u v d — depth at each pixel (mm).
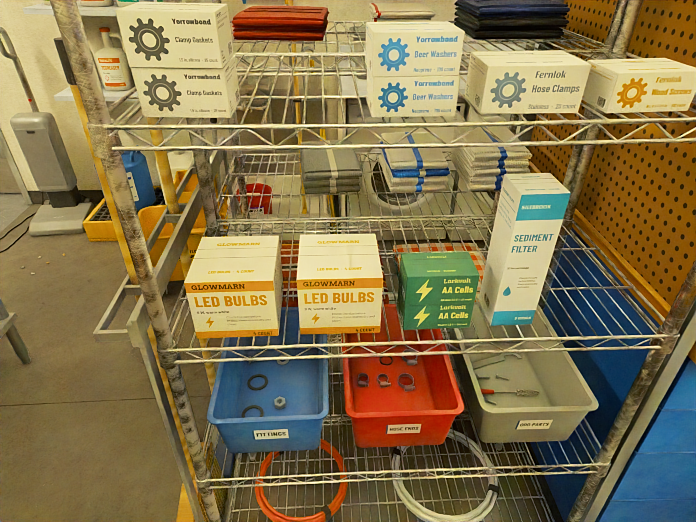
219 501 1460
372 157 2497
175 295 2421
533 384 1225
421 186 1292
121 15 542
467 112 2447
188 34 554
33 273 2561
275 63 2800
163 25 548
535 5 1061
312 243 850
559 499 1421
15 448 1705
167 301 2381
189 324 2240
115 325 2233
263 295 773
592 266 1207
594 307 1203
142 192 2856
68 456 1677
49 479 1609
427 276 770
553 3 1069
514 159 1262
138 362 2040
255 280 757
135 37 555
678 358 881
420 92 604
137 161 2785
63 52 673
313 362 1281
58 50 674
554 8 1058
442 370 1118
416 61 583
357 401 1174
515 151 1252
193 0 2604
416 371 1257
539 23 1068
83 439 1732
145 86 587
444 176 1287
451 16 2711
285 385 1215
